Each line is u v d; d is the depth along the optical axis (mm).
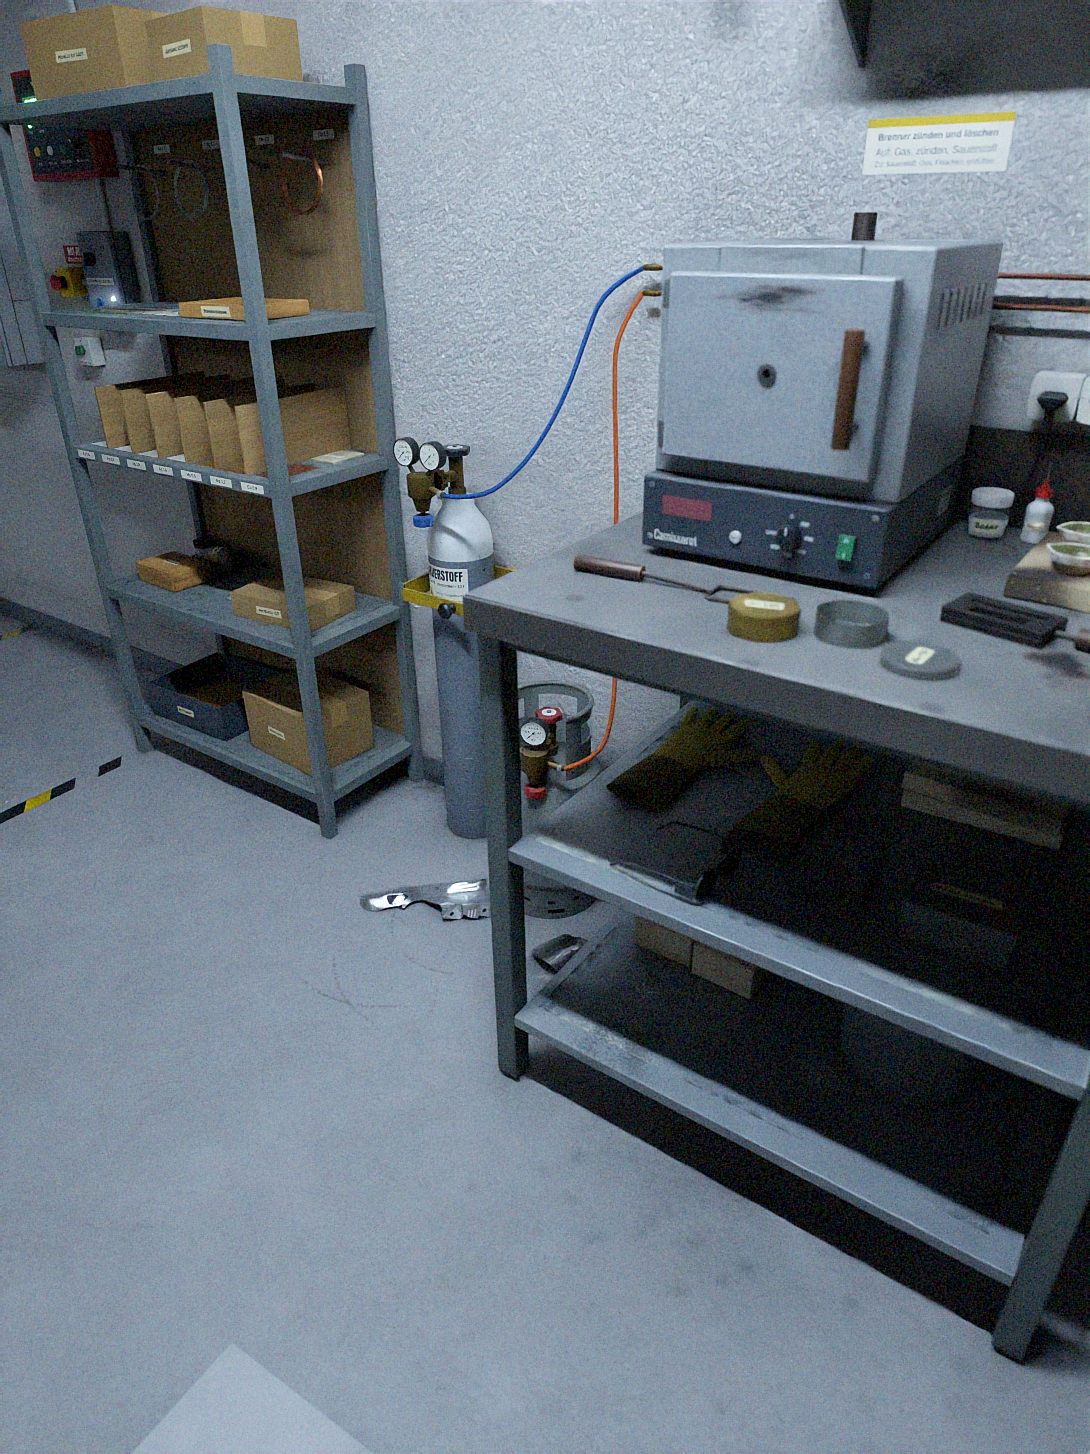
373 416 2120
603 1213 1423
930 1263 1346
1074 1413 1171
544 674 2150
